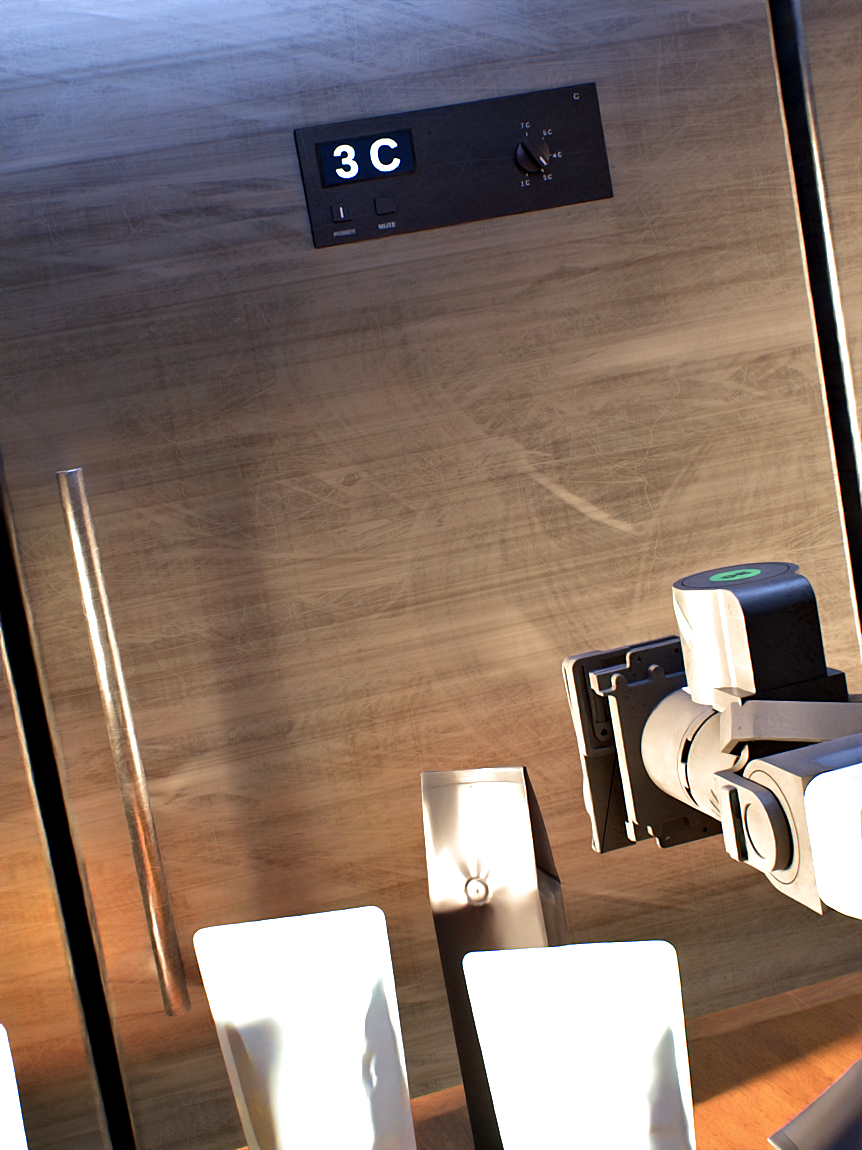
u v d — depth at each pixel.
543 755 1.749
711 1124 1.456
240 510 1.660
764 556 1.783
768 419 1.771
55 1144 1.675
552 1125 1.241
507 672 1.733
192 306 1.634
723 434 1.761
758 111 1.739
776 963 1.826
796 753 0.810
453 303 1.688
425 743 1.721
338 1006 1.389
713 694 0.865
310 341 1.661
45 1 1.581
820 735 0.828
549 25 1.685
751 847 0.820
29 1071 1.663
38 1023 1.661
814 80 1.750
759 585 0.846
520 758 1.744
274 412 1.659
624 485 1.743
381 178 1.658
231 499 1.658
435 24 1.661
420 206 1.669
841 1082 1.398
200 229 1.629
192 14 1.610
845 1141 1.352
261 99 1.631
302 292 1.655
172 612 1.655
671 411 1.747
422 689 1.715
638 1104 1.223
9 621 2.441
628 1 1.700
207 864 1.683
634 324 1.731
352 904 1.719
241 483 1.658
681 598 0.869
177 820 1.673
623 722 0.958
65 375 1.614
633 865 1.781
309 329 1.660
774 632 0.840
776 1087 1.498
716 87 1.728
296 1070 1.391
